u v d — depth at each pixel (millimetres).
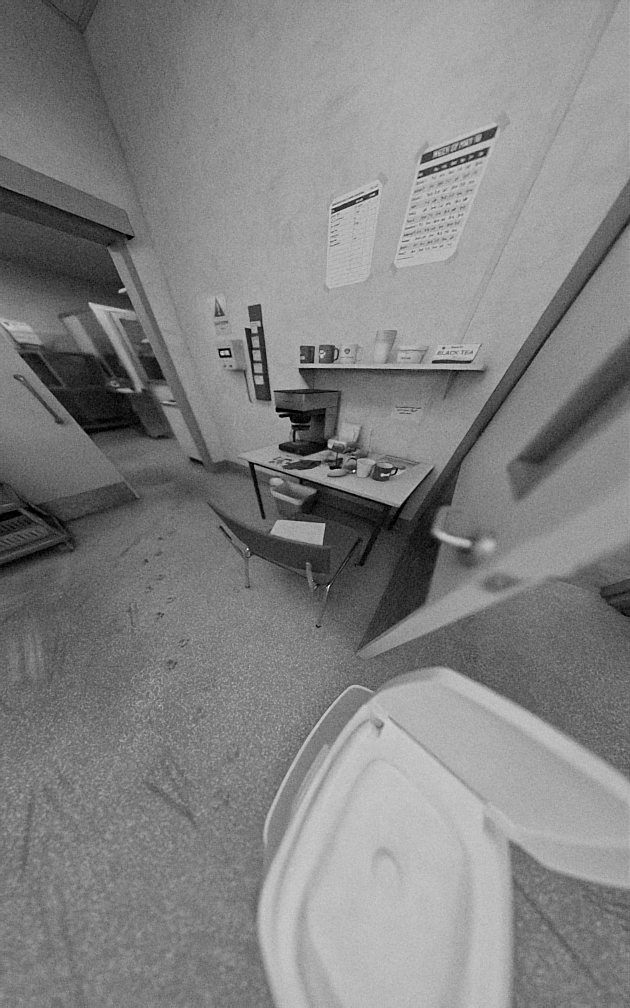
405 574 809
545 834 368
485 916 334
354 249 841
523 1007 404
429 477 1263
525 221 614
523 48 488
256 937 449
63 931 450
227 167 898
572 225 581
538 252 632
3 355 1087
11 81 838
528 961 436
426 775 451
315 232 873
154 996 405
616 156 503
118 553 1373
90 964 425
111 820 562
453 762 447
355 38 585
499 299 724
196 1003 401
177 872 505
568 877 511
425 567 561
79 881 494
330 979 317
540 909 480
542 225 604
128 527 1600
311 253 921
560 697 801
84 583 1176
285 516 1771
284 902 340
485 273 705
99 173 1066
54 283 3175
